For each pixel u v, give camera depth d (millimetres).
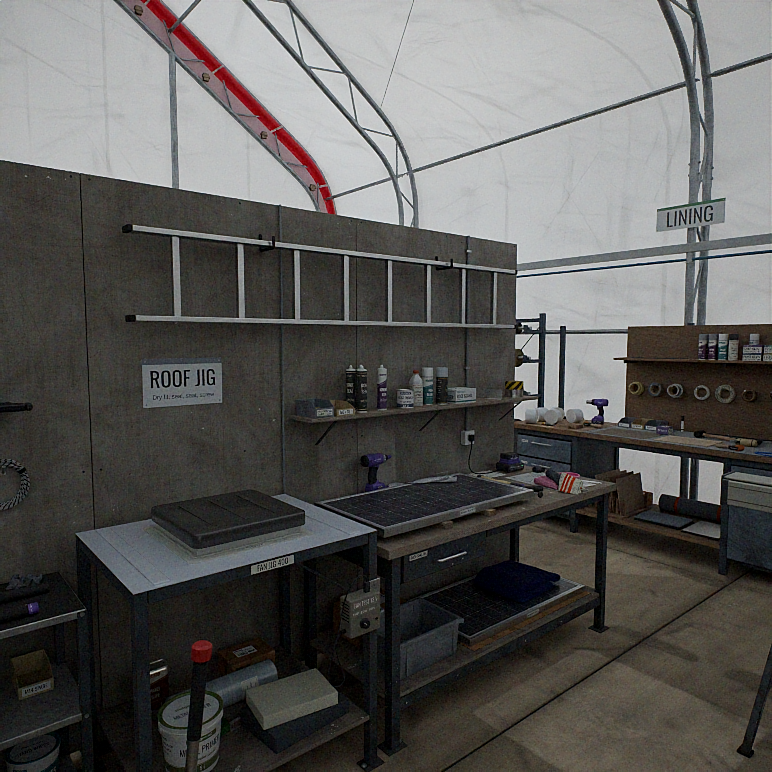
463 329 3604
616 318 5932
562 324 6413
